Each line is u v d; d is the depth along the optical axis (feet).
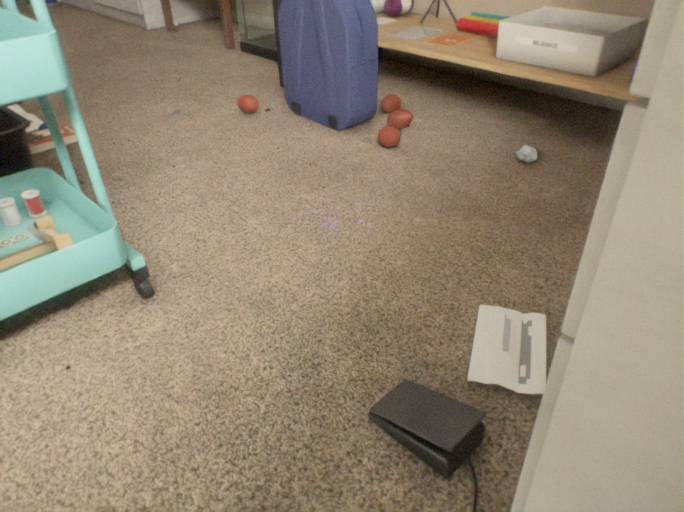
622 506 1.408
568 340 1.400
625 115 1.058
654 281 1.089
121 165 4.873
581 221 3.910
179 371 2.791
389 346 2.905
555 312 3.103
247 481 2.270
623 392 1.255
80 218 3.428
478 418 2.264
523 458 2.331
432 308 3.155
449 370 2.754
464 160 4.801
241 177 4.624
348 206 4.169
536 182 4.424
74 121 2.810
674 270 1.051
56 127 3.184
